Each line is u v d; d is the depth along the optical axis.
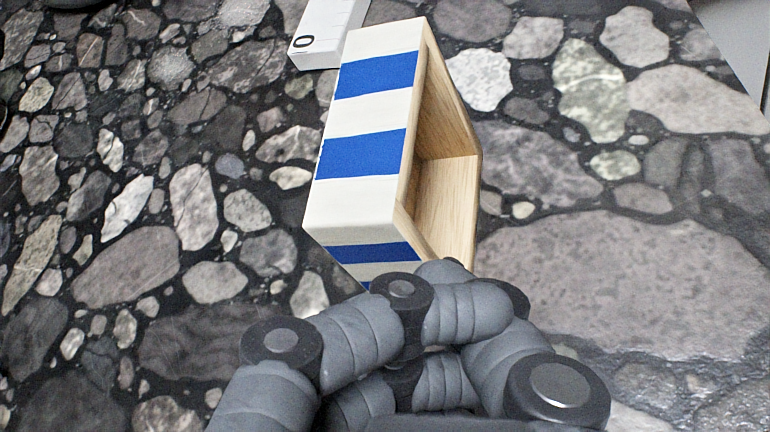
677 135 0.248
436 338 0.148
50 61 0.492
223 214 0.328
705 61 0.260
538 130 0.276
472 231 0.255
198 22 0.434
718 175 0.234
